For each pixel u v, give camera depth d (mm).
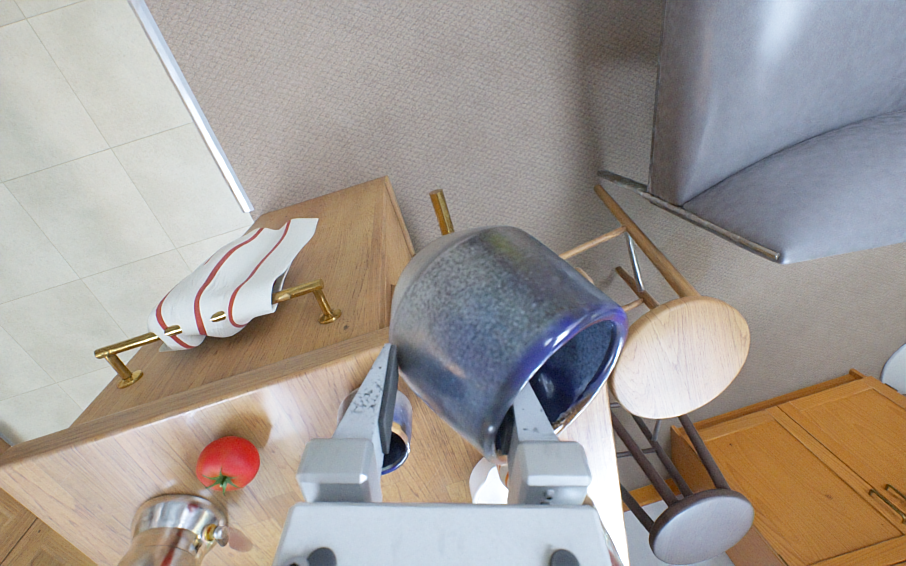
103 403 527
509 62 1177
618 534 643
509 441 126
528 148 1292
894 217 728
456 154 1269
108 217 1209
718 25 800
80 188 1165
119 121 1107
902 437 1639
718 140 886
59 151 1118
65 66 1039
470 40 1139
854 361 1948
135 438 436
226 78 1098
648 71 1241
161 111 1110
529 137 1278
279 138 1180
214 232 1270
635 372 881
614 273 1542
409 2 1081
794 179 798
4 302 1274
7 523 1360
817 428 1747
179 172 1182
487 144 1269
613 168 1360
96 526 483
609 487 587
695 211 925
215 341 594
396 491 529
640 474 2099
